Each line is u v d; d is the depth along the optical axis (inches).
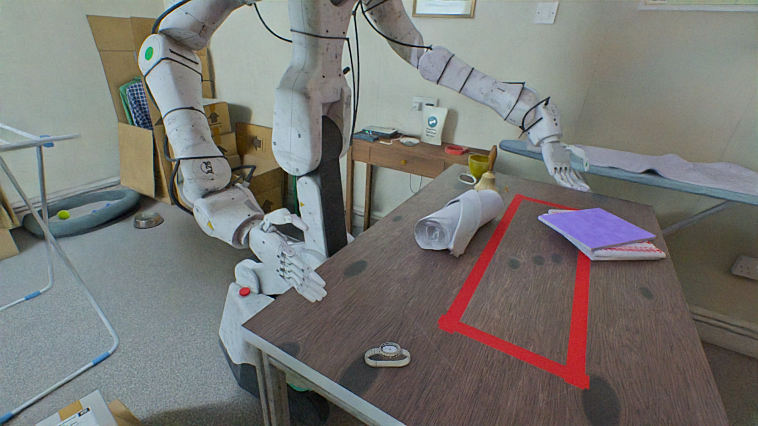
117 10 99.13
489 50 68.41
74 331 62.01
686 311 26.82
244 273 51.13
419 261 31.07
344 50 84.04
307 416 47.19
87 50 95.60
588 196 47.38
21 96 86.62
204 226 25.15
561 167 39.19
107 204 100.19
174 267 80.23
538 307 26.34
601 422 18.36
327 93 37.49
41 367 55.20
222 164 25.69
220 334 56.70
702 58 54.06
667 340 23.95
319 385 20.66
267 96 101.89
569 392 19.89
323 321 23.87
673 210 63.14
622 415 18.78
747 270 59.94
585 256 33.30
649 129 60.55
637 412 18.99
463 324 24.29
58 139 36.28
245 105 107.79
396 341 22.61
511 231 37.11
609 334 24.18
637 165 51.40
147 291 72.44
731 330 65.15
